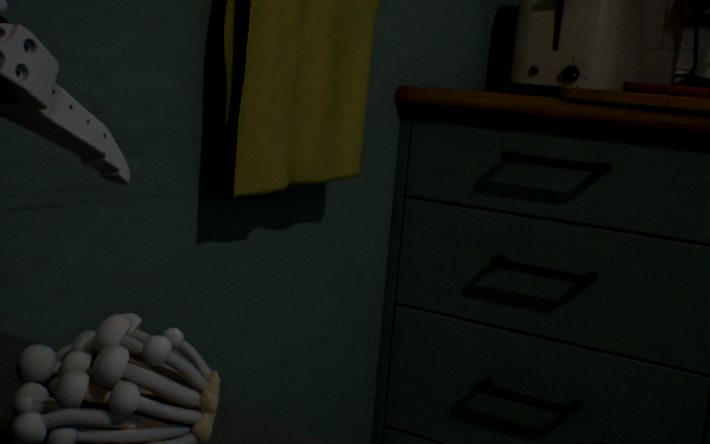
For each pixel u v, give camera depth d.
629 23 1.480
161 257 0.968
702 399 1.146
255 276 1.110
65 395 0.345
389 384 1.392
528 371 1.269
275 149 0.981
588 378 1.223
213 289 1.048
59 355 0.390
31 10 0.788
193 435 0.363
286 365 1.195
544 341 1.252
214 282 1.047
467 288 1.307
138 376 0.354
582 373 1.227
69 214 0.857
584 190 1.203
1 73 0.308
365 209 1.300
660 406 1.175
